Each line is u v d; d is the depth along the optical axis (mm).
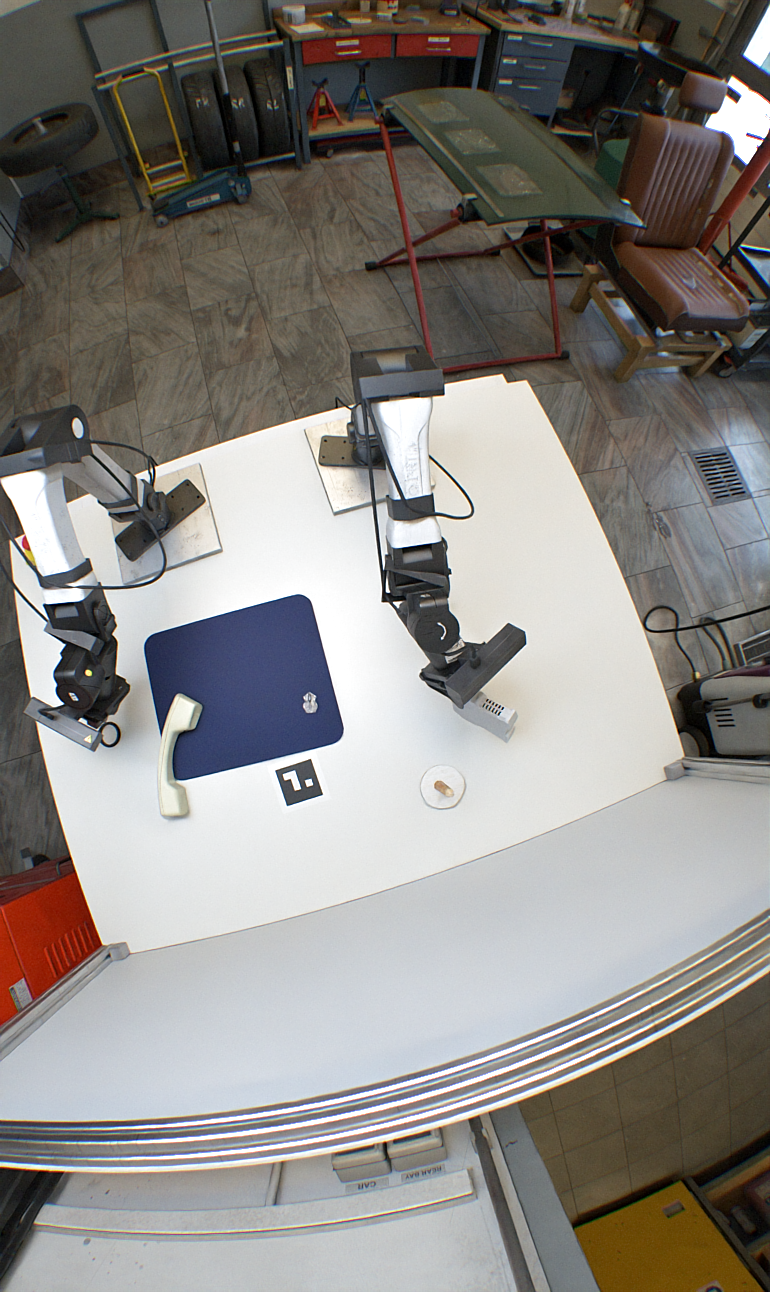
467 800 826
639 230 1407
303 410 1839
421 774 832
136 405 1851
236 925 796
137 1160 248
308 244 1986
